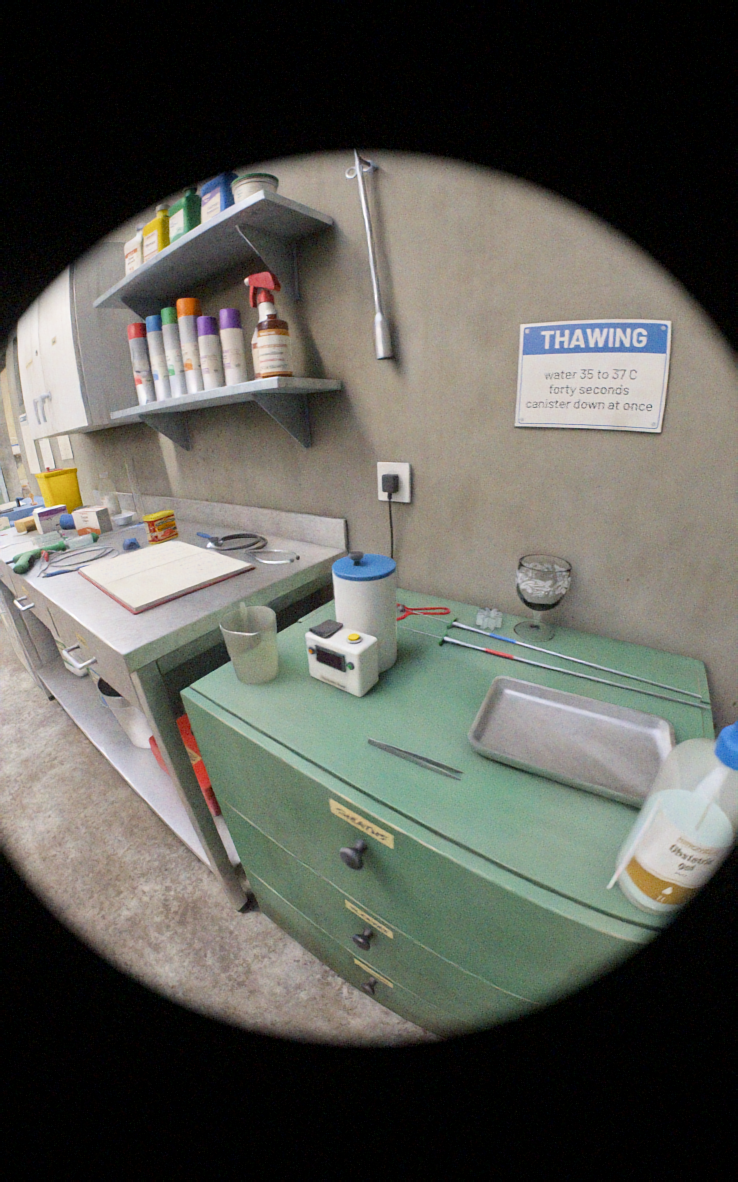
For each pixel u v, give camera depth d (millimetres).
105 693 1286
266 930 955
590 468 639
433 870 395
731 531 543
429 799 432
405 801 431
